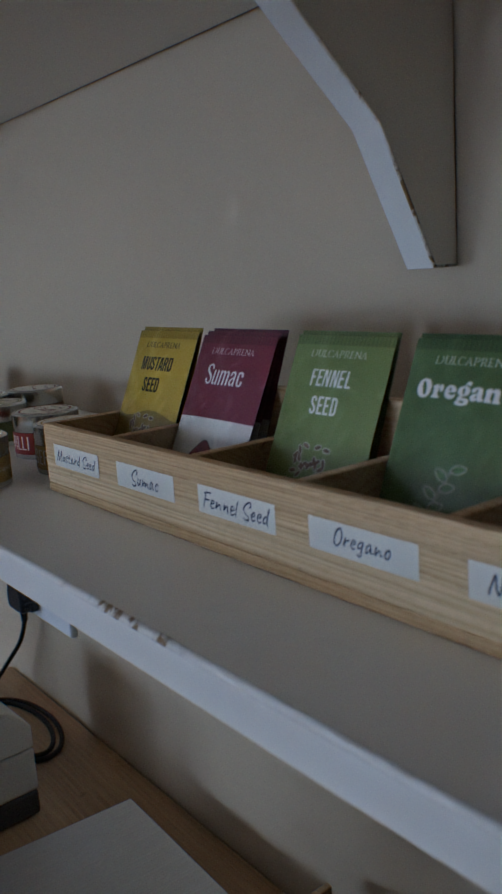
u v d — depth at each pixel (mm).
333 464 412
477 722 252
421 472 369
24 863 744
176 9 580
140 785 924
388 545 322
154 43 661
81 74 745
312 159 573
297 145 583
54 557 429
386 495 385
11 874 731
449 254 488
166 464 443
